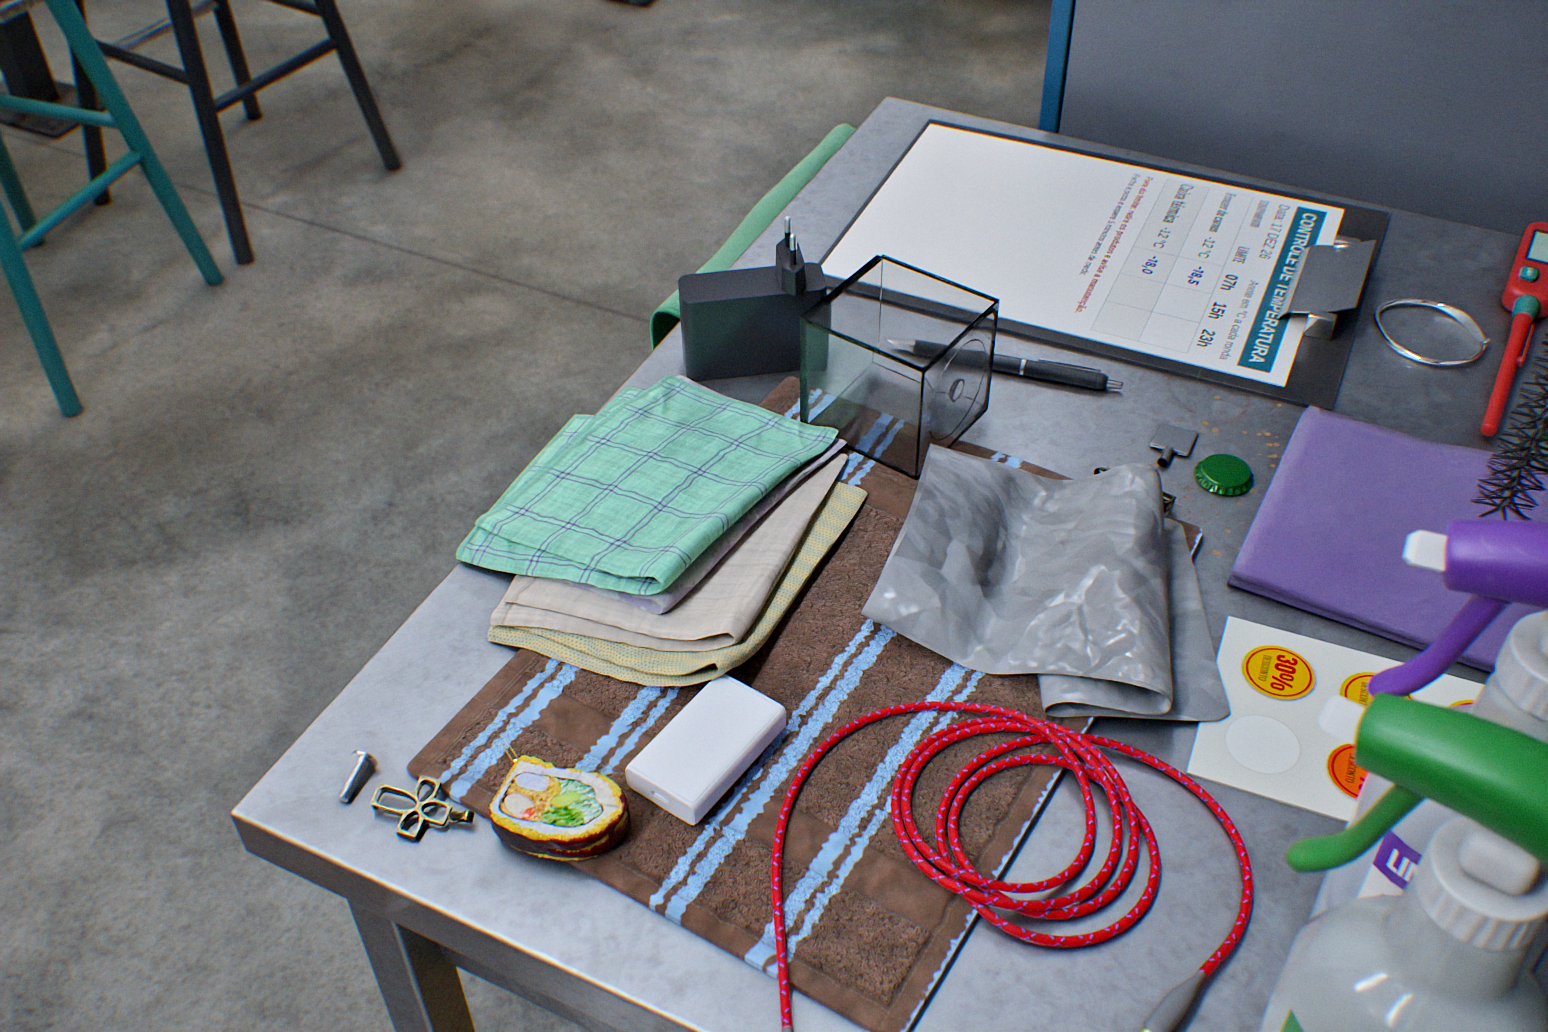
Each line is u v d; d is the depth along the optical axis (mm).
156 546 1958
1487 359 904
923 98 2812
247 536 1969
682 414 863
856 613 752
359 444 2102
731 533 770
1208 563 781
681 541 746
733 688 696
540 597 751
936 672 723
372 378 2212
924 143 1092
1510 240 997
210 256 2364
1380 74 1015
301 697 1767
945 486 762
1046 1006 600
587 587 753
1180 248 988
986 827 658
